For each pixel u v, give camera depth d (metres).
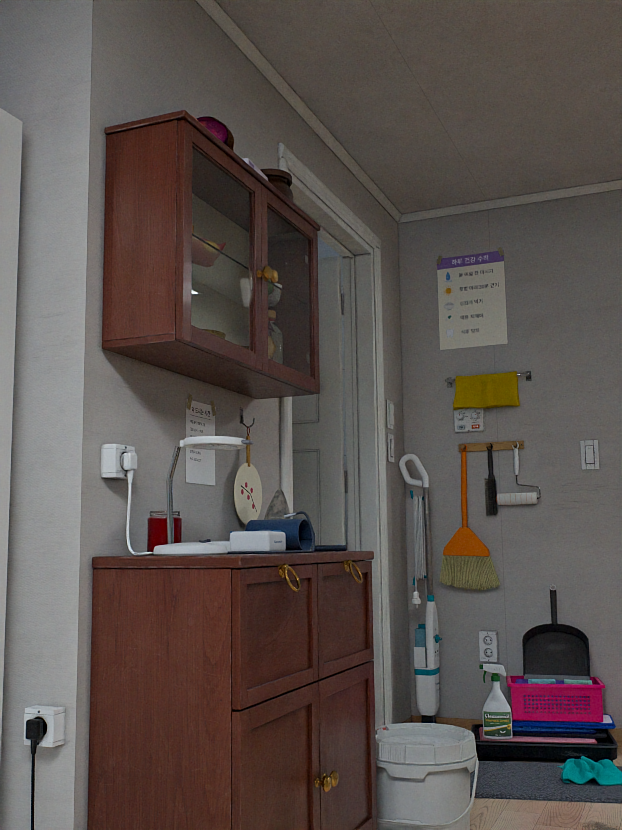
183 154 1.901
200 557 1.740
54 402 1.886
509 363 3.863
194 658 1.724
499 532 3.789
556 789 2.860
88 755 1.797
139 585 1.791
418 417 3.989
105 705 1.786
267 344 2.228
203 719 1.700
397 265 4.097
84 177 1.930
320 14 2.560
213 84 2.502
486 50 2.758
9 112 2.037
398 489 3.882
